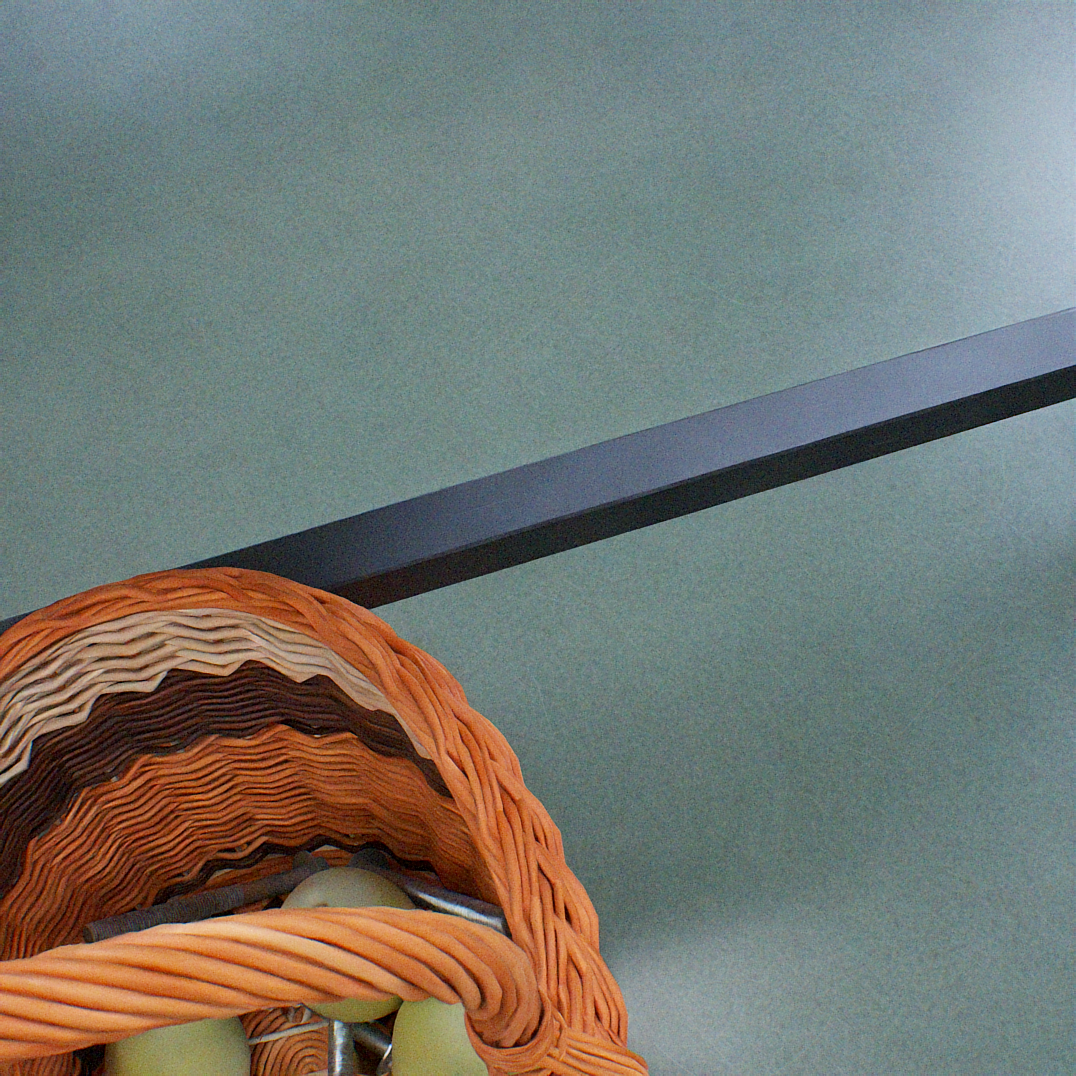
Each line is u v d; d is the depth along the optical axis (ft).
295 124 3.636
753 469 2.364
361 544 2.309
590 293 3.370
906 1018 2.644
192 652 2.164
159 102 3.694
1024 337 2.426
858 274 3.365
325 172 3.562
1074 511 3.079
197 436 3.249
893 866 2.770
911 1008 2.652
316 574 2.290
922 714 2.899
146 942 1.087
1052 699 2.899
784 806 2.831
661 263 3.399
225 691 2.259
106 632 2.068
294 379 3.303
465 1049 2.242
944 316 3.306
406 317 3.363
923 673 2.936
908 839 2.791
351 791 2.551
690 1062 2.630
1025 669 2.930
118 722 2.266
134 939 1.086
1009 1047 2.611
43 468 3.232
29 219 3.546
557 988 1.774
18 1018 1.038
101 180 3.588
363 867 2.693
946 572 3.030
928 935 2.709
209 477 3.202
